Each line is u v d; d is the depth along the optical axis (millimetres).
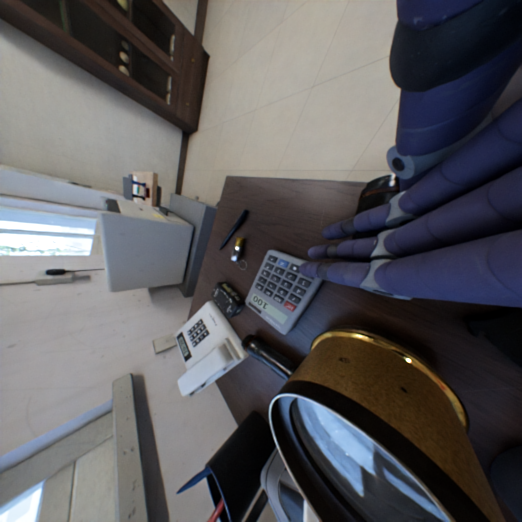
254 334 269
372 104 685
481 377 100
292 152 995
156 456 274
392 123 642
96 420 340
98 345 418
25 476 260
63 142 1581
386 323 134
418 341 120
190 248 598
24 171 1443
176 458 278
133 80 1419
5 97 1278
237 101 1355
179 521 226
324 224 167
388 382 83
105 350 411
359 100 718
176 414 333
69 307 500
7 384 304
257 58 1152
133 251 460
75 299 535
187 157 2271
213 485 218
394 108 635
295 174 990
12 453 244
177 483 255
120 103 1645
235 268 297
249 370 288
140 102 1678
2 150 1412
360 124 722
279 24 996
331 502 80
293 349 209
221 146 1591
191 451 291
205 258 393
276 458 173
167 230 483
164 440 294
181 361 441
